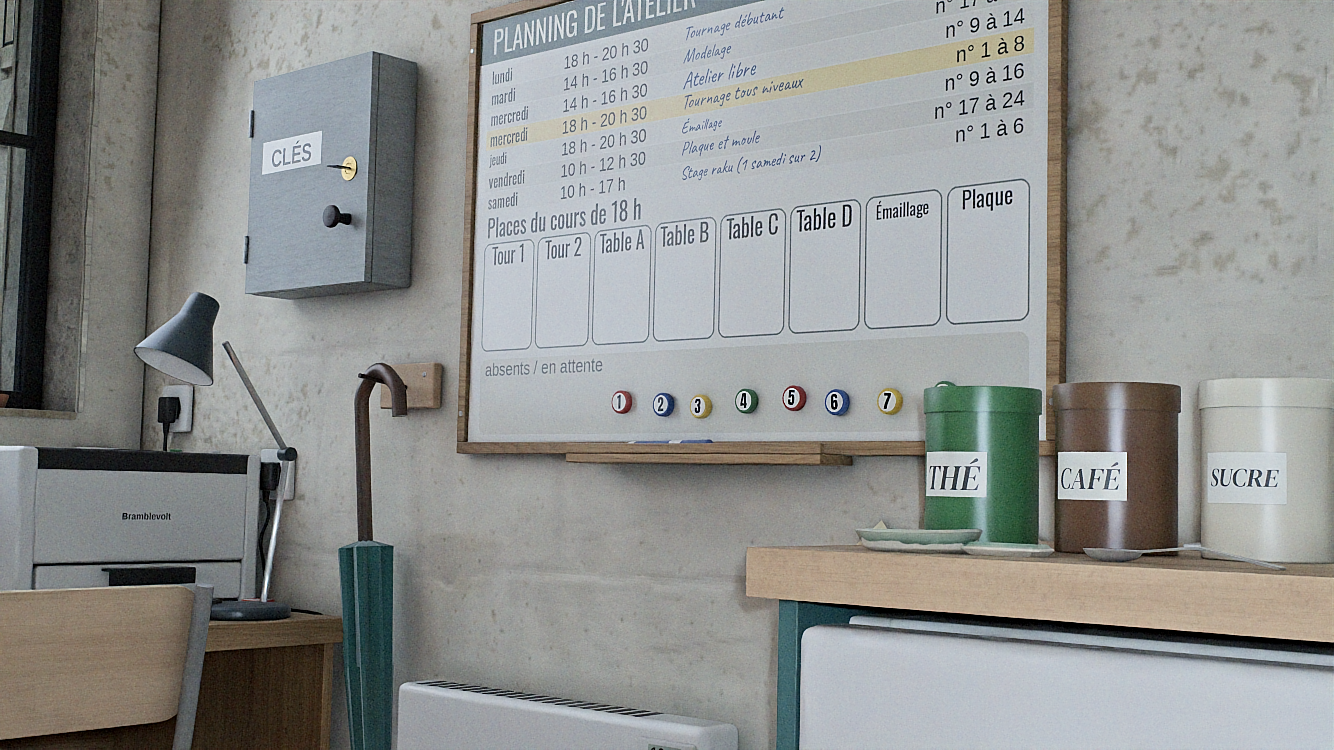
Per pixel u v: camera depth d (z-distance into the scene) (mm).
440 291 2334
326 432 2492
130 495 2363
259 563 2583
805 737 1136
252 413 2625
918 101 1794
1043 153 1686
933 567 1061
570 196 2150
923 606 1064
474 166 2278
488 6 2307
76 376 2758
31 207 2834
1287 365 1515
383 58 2351
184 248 2794
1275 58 1546
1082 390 1180
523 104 2224
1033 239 1687
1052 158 1672
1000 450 1241
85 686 1872
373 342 2430
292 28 2625
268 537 2573
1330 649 1004
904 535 1114
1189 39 1605
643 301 2049
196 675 1956
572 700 2035
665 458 1933
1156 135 1620
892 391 1778
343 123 2372
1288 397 1090
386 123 2352
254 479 2525
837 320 1846
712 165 1988
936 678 1069
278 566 2548
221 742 2540
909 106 1802
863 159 1838
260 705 2479
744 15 1971
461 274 2305
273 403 2589
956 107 1761
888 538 1121
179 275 2800
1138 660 980
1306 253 1512
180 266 2800
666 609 2004
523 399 2183
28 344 2815
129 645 1910
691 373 1987
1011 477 1241
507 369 2208
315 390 2518
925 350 1765
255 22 2697
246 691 2505
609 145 2108
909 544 1116
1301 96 1526
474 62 2289
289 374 2566
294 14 2625
